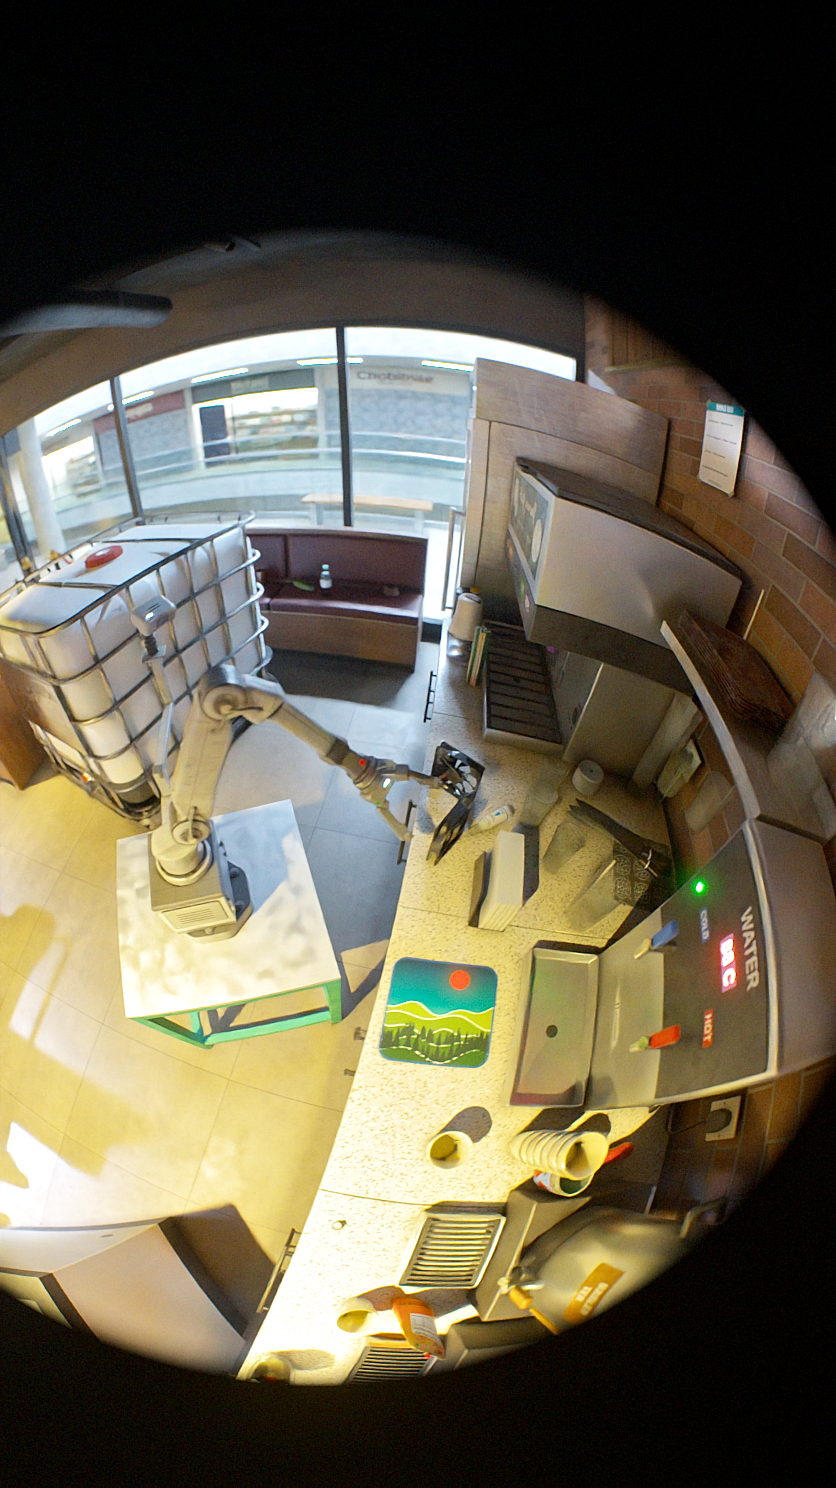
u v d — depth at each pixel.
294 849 1.195
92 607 1.256
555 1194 0.416
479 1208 0.474
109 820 2.168
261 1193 1.101
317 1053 1.467
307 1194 1.100
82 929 1.790
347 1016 1.554
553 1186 0.407
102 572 1.540
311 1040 1.500
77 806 2.238
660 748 0.925
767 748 0.416
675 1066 0.348
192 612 1.751
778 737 0.414
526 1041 0.672
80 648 1.335
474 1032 0.702
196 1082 1.391
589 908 0.831
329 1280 0.394
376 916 1.806
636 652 0.761
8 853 2.056
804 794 0.354
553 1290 0.191
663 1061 0.381
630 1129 0.505
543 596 0.760
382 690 2.681
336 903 1.852
